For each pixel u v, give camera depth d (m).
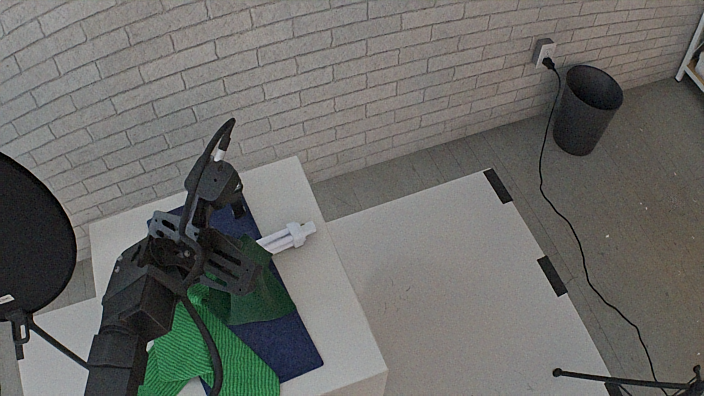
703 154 2.032
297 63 1.420
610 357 1.507
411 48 1.541
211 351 0.399
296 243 0.802
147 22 1.104
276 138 1.634
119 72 1.179
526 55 1.769
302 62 1.424
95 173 1.409
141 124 1.350
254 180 0.894
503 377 1.489
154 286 0.398
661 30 1.954
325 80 1.516
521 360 1.519
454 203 1.857
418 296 1.652
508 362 1.517
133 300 0.378
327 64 1.467
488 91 1.860
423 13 1.440
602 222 1.814
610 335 1.553
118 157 1.405
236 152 1.609
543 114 2.124
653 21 1.876
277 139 1.639
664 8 1.824
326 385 0.694
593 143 1.921
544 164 1.967
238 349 0.712
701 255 1.719
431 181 1.913
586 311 1.609
